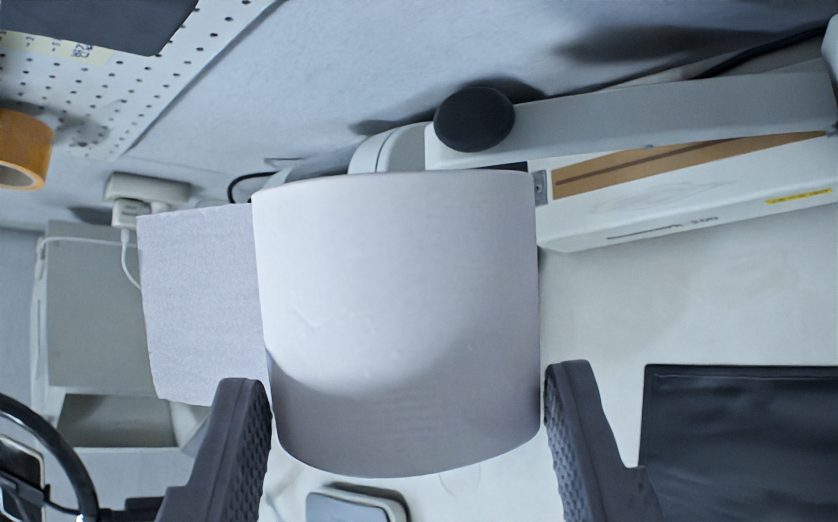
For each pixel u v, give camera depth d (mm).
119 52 387
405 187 140
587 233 401
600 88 505
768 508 323
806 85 248
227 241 214
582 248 451
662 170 353
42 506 631
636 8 368
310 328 147
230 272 215
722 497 351
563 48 437
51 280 822
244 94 527
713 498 356
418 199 141
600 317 448
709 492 359
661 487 388
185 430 1067
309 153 701
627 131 291
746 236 361
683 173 343
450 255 145
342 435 146
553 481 463
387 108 569
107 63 401
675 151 346
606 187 387
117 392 811
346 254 140
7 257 1064
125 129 542
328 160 541
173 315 215
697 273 389
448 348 146
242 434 146
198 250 214
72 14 213
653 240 418
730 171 319
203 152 685
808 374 316
